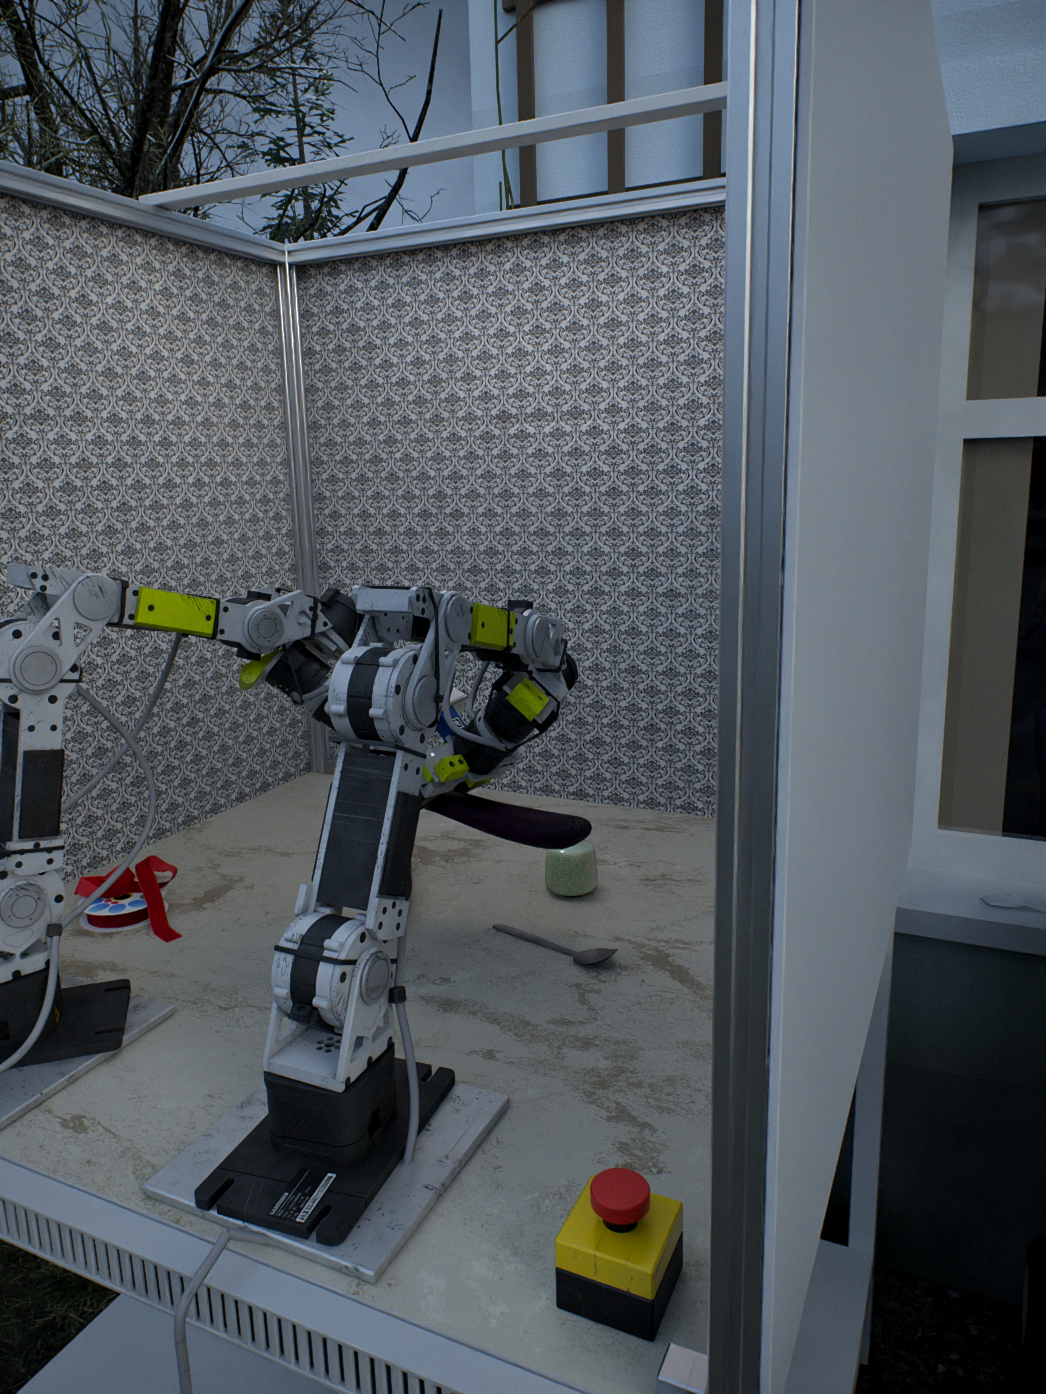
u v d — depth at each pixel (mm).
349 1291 678
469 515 1650
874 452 694
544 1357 623
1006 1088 1655
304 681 1129
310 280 1692
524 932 1194
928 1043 1700
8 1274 1853
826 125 442
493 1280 684
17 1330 1729
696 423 1457
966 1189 1719
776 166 420
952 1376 1594
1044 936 1557
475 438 1617
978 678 1716
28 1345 1699
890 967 1449
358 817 819
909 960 1686
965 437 1627
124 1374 1376
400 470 1690
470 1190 770
